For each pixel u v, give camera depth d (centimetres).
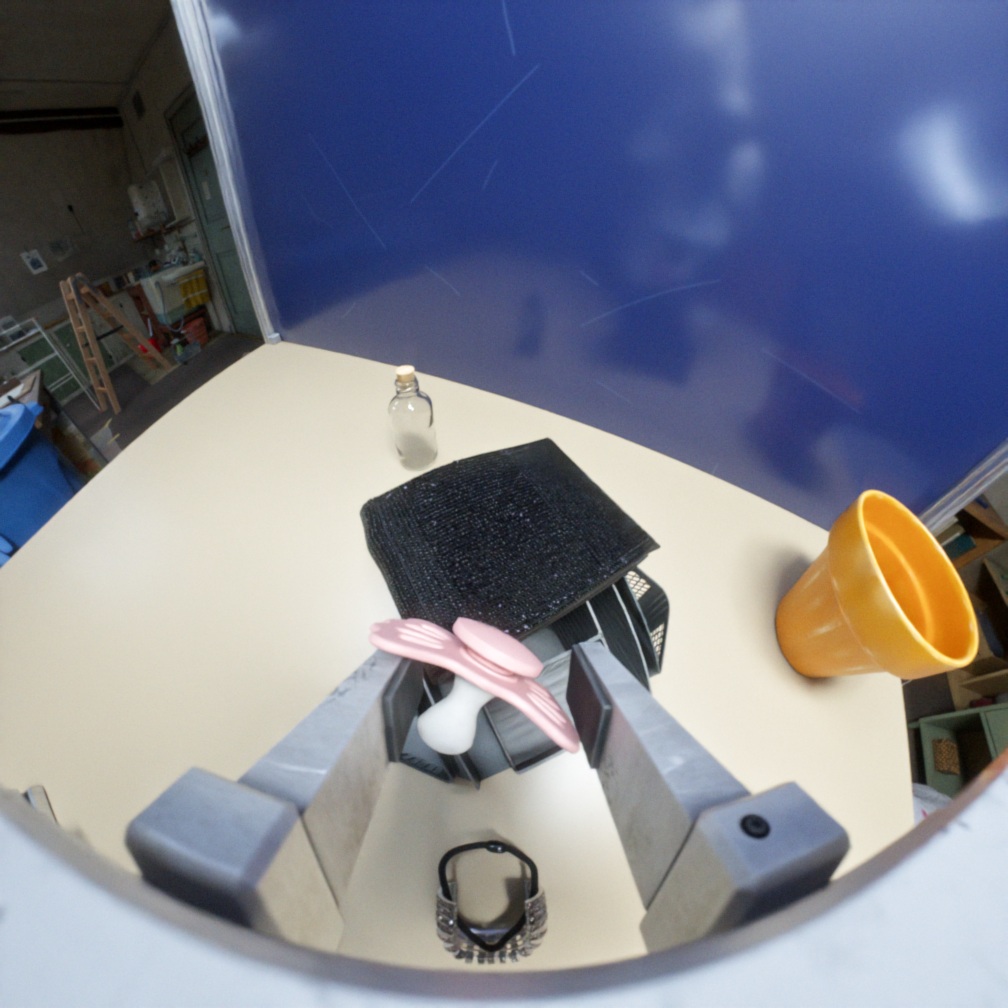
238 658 18.3
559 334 31.4
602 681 6.7
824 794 13.0
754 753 16.3
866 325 15.9
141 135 95.8
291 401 38.2
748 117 10.7
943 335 12.0
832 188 11.2
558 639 21.9
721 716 18.4
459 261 29.4
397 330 39.3
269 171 25.3
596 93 13.5
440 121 18.3
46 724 9.4
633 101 13.1
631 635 17.1
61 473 36.8
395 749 5.6
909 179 7.8
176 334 217.0
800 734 16.6
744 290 20.3
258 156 23.7
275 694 17.3
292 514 27.1
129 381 195.1
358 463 31.7
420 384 41.2
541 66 12.8
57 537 19.9
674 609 24.1
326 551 25.2
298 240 33.1
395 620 8.8
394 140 20.5
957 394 13.4
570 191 20.5
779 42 6.5
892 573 17.1
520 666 7.1
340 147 21.8
